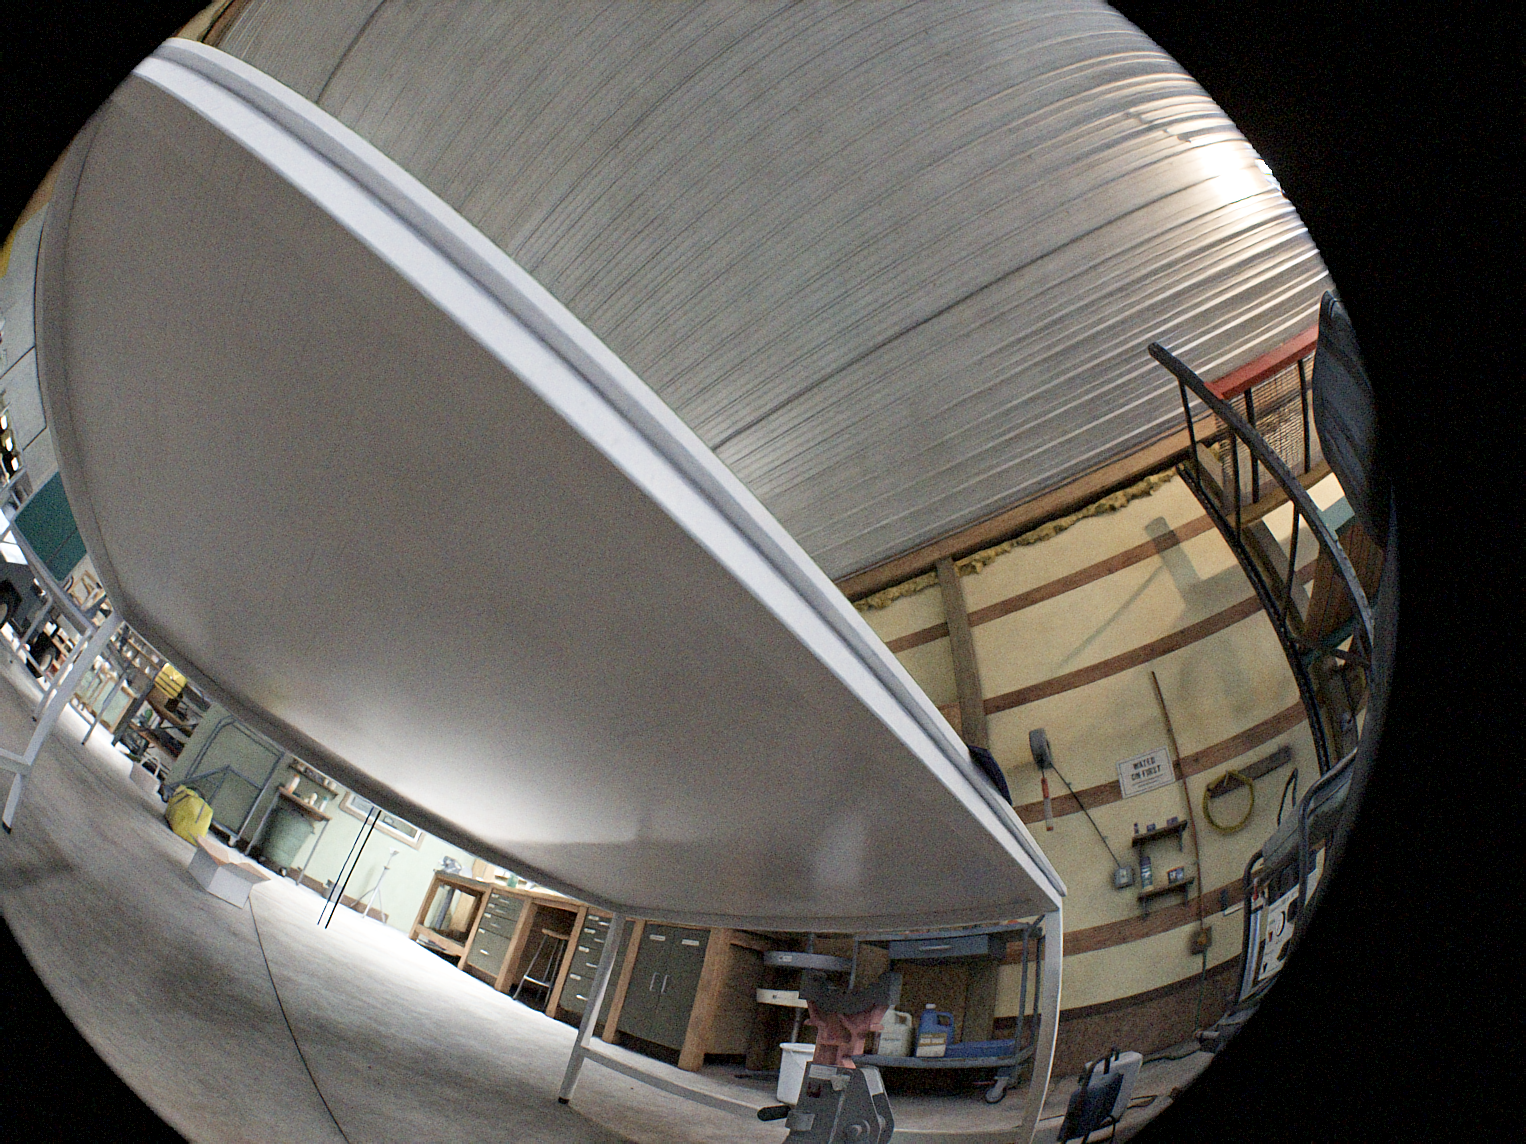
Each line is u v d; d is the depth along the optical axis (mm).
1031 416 3259
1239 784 1394
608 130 3019
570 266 3877
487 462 266
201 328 230
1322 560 907
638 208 3401
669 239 3477
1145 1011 1064
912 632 3959
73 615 2184
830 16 1963
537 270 3985
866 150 2596
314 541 366
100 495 451
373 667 514
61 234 146
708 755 457
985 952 1571
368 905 4495
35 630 2522
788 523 4678
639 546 242
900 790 434
